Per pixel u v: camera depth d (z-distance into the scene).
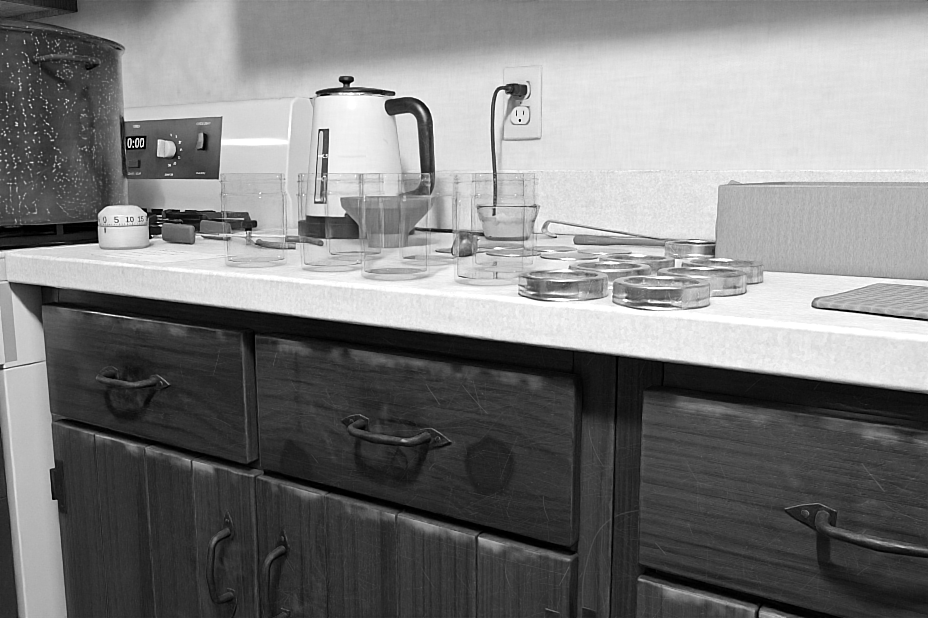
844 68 1.109
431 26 1.439
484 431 0.740
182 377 0.950
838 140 1.125
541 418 0.707
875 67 1.090
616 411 0.694
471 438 0.749
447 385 0.755
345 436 0.829
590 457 0.709
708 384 0.646
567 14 1.305
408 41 1.468
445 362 0.753
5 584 1.127
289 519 0.888
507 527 0.741
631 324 0.625
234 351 0.899
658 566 0.668
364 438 0.772
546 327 0.664
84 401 1.059
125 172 1.285
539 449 0.712
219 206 1.590
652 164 1.265
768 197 0.840
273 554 0.882
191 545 0.983
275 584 0.914
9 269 1.062
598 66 1.290
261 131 1.508
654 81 1.246
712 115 1.208
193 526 0.977
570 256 0.984
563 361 0.710
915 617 0.572
